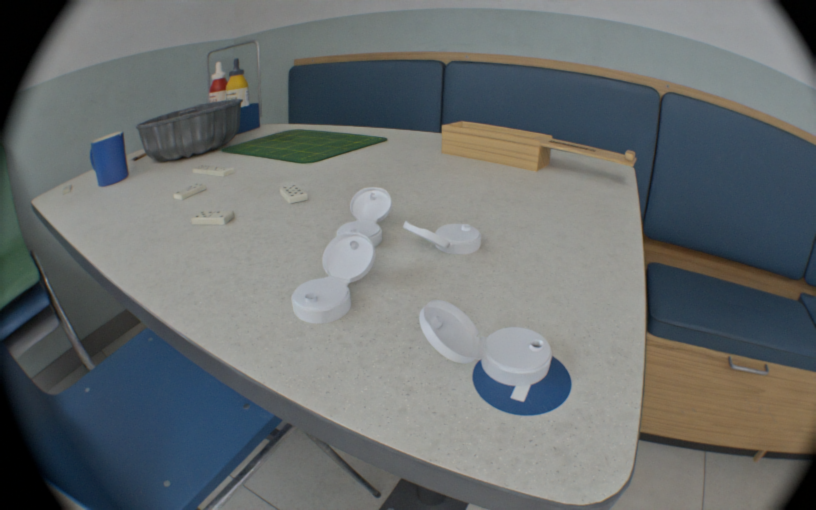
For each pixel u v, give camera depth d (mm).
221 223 407
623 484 149
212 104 855
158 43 1128
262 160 659
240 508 760
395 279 316
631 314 272
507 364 213
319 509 796
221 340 242
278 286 303
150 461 417
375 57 1238
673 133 896
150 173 646
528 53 1038
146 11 1004
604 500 144
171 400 531
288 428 538
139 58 1076
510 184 533
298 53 1368
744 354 660
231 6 1374
